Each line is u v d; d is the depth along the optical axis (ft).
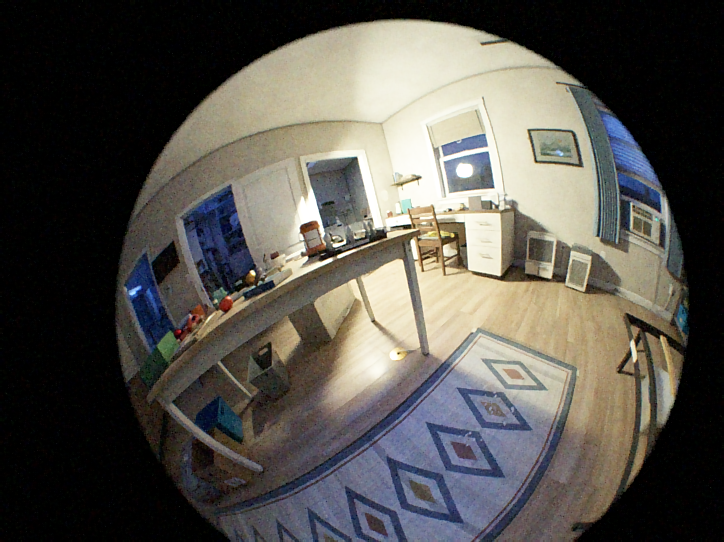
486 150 4.502
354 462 1.827
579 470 0.689
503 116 2.818
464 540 0.598
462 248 6.554
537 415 1.758
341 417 2.550
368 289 7.112
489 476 1.316
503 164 4.264
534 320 3.461
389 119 5.874
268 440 2.067
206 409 1.726
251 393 3.140
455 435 1.968
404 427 2.248
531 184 3.972
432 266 7.902
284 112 2.591
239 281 2.206
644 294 1.630
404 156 7.064
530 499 0.784
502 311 4.062
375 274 8.620
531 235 4.362
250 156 3.346
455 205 6.916
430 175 6.839
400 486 1.467
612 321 2.309
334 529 0.833
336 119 4.749
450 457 1.708
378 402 2.733
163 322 3.545
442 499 1.213
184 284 3.072
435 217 5.411
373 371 3.375
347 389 3.076
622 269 2.391
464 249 6.515
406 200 7.448
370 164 7.196
